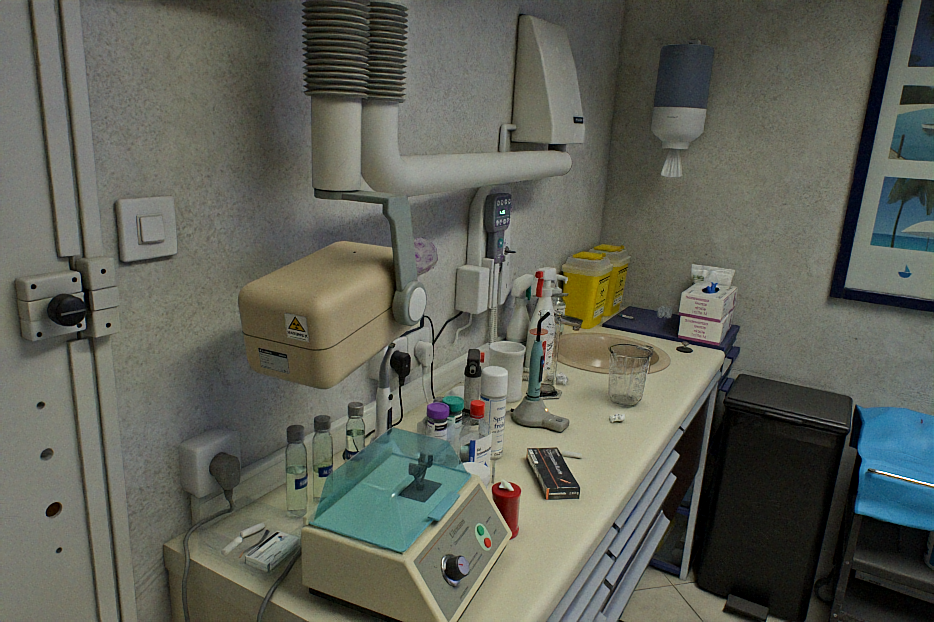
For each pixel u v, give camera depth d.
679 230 2.334
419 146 1.386
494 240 1.611
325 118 0.900
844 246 2.072
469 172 1.259
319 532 0.858
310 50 0.885
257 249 1.057
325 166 0.917
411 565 0.815
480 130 1.589
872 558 1.780
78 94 0.771
